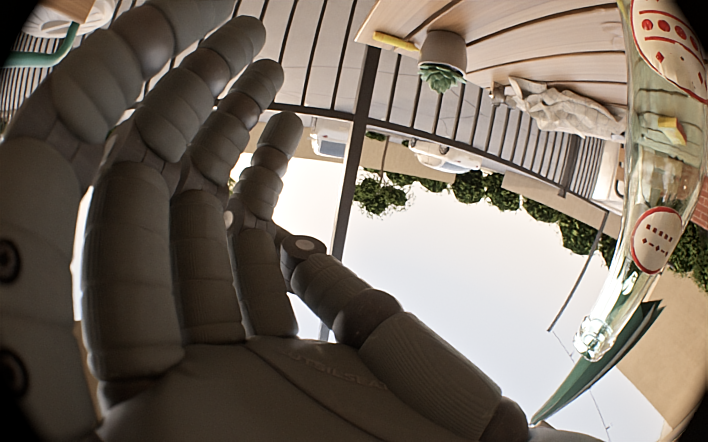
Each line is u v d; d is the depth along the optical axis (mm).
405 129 809
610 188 1047
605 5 59
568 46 159
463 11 198
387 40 330
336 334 60
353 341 55
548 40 174
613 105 209
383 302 61
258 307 53
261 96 58
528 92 354
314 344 51
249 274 57
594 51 136
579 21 105
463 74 294
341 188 838
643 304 587
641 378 1181
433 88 330
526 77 312
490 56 296
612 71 138
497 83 400
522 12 149
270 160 70
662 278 1390
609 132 301
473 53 310
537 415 969
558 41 163
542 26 154
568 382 846
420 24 284
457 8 196
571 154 1125
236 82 55
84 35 261
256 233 64
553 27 143
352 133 767
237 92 54
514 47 234
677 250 792
